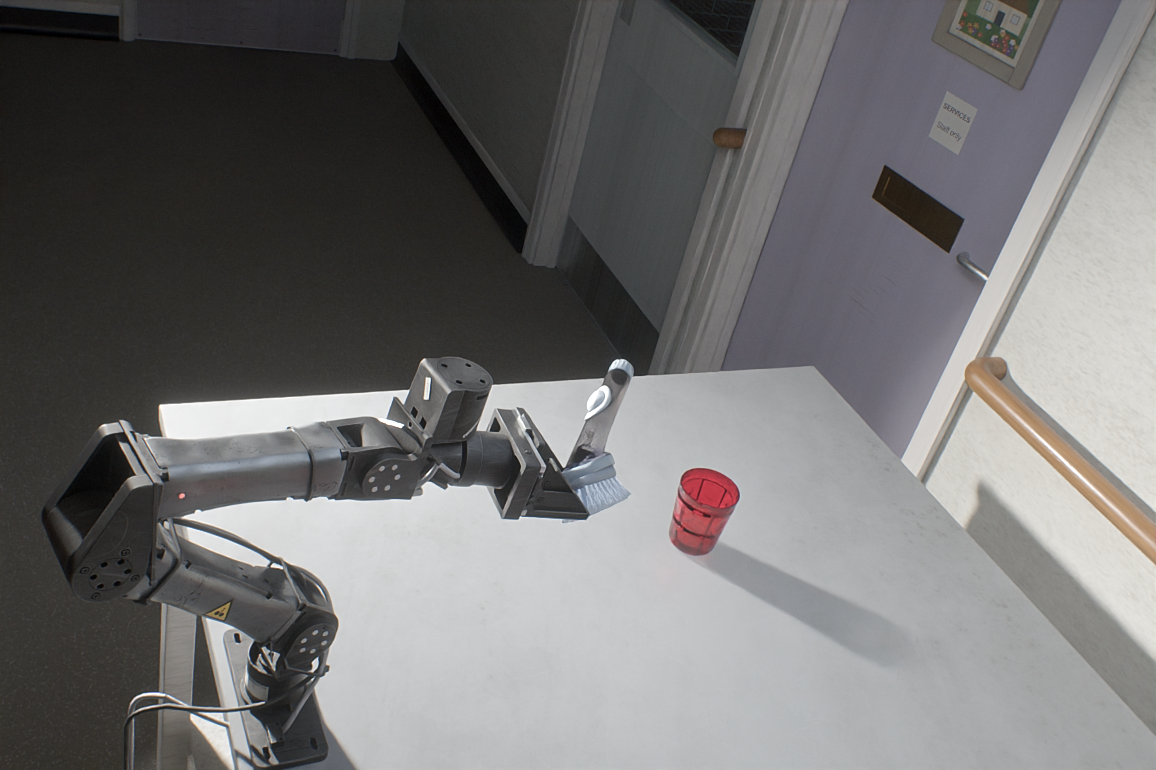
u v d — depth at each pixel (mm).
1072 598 2007
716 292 2980
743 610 1511
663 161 3338
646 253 3454
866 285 2636
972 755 1394
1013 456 2112
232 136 4318
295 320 3415
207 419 1579
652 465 1726
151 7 4795
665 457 1750
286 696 1172
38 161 3836
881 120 2540
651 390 1895
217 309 3369
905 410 2580
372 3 5144
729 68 3004
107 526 916
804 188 2769
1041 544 2063
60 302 3222
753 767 1302
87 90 4356
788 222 2831
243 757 1164
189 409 1588
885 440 2643
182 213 3773
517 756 1241
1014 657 1558
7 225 3479
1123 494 1903
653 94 3372
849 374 2715
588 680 1352
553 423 1756
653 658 1404
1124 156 1872
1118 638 1925
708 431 1835
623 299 3605
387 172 4368
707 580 1543
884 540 1705
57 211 3608
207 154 4153
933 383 2503
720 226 2910
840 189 2669
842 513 1737
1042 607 2068
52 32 4696
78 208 3651
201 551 1062
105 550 928
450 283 3798
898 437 2608
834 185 2684
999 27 2250
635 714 1326
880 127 2545
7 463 2666
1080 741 1455
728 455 1793
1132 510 1797
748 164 2794
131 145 4077
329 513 1483
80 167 3867
